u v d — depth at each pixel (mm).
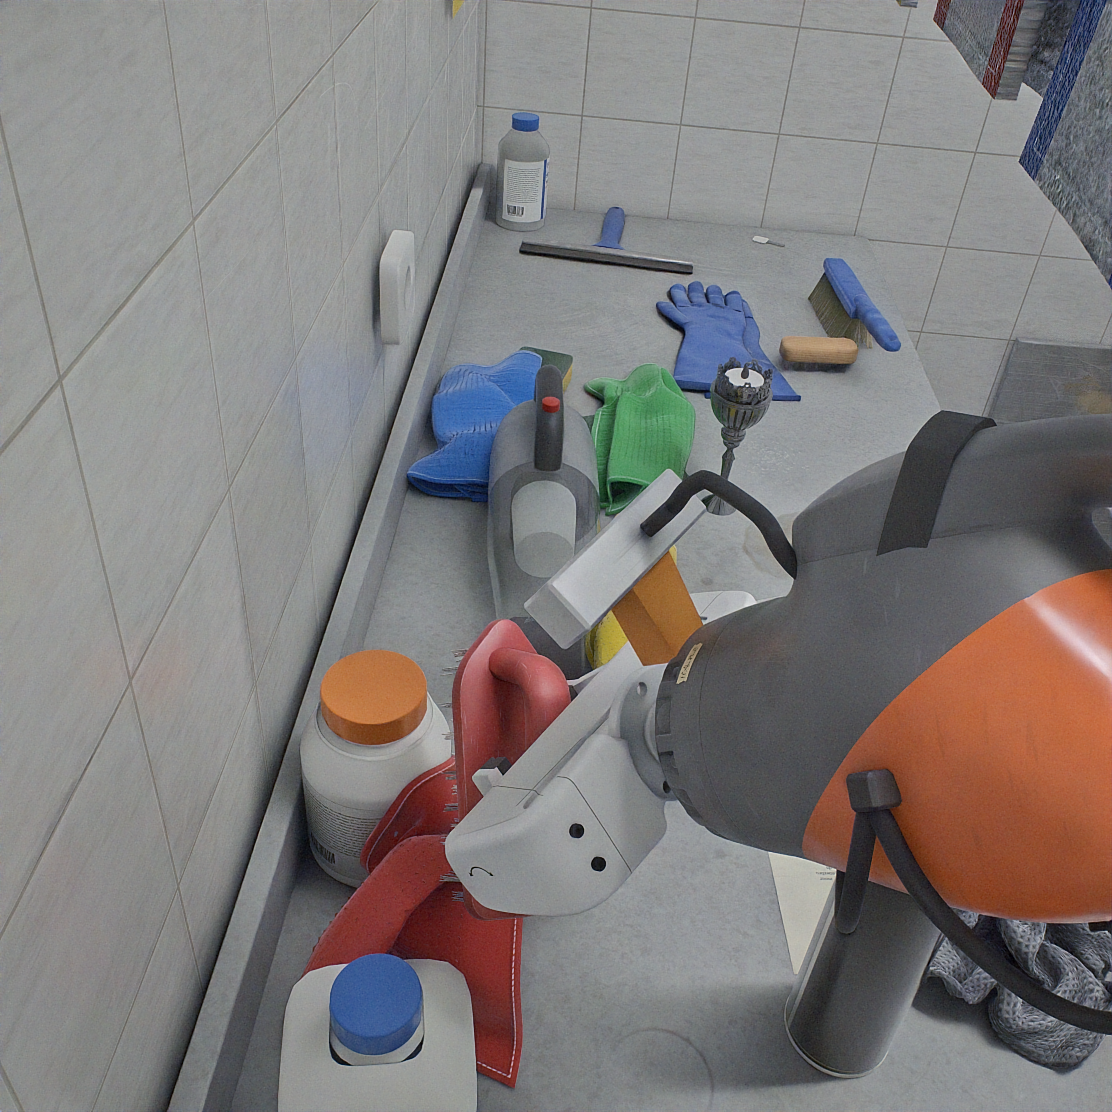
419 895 634
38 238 367
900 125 1656
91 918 464
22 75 347
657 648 460
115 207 424
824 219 1750
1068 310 1822
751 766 401
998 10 473
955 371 1901
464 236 1478
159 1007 564
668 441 1149
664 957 721
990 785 323
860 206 1734
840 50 1596
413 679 696
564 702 578
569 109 1667
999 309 1827
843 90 1629
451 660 924
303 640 819
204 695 592
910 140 1668
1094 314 1824
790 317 1495
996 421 1936
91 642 439
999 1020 681
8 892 388
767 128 1669
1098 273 1781
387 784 683
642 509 459
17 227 352
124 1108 526
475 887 489
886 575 355
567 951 719
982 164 1685
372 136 904
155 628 509
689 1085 656
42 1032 426
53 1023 436
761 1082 661
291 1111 478
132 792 499
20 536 373
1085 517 367
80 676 431
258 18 578
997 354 1877
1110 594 341
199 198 515
